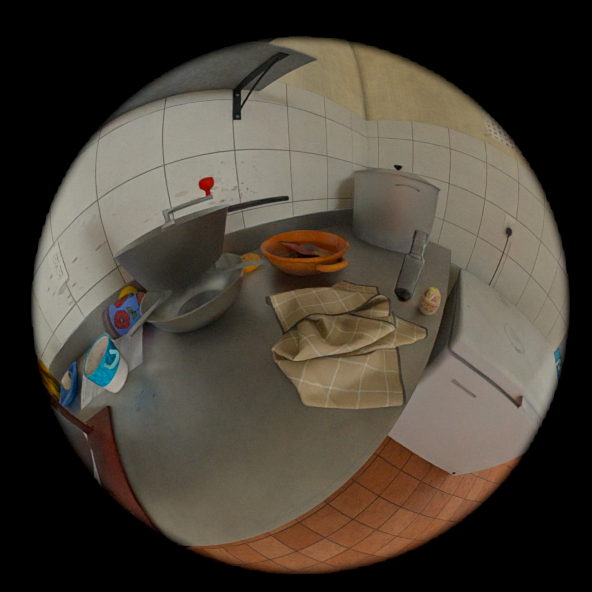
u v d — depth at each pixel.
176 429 0.127
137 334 0.245
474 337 0.232
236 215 0.429
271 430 0.144
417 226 0.411
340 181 0.623
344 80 0.218
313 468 0.110
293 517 0.062
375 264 0.414
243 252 0.493
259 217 0.485
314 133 0.401
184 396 0.165
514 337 0.185
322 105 0.316
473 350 0.221
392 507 0.294
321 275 0.374
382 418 0.144
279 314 0.272
